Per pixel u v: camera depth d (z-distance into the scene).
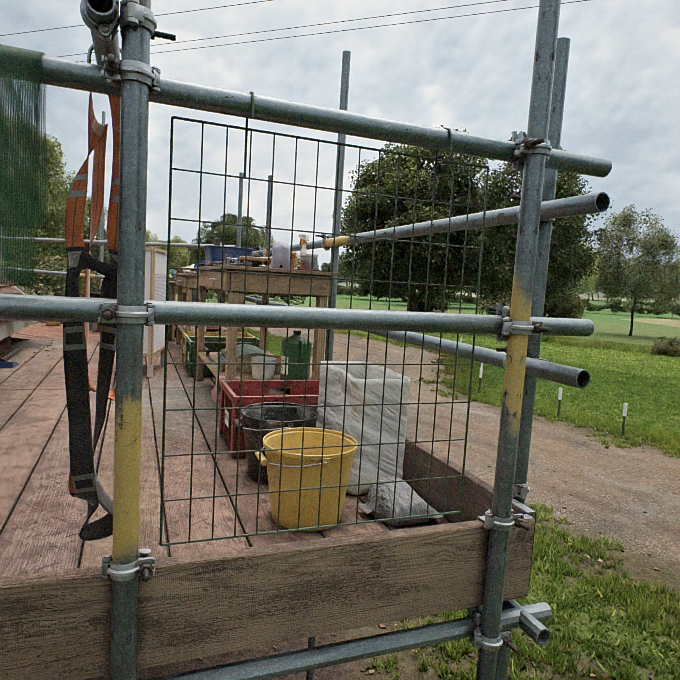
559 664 4.713
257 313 1.128
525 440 1.583
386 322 1.235
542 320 1.401
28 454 2.250
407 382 2.034
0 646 1.020
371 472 2.033
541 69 1.246
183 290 6.385
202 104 1.048
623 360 30.603
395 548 1.307
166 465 2.220
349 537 1.286
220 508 1.839
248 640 1.199
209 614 1.160
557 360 27.483
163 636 1.130
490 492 1.644
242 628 1.191
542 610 1.523
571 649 4.967
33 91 0.936
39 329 6.634
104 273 1.161
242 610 1.186
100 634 1.083
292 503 1.683
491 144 1.277
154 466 2.201
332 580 1.256
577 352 33.899
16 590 1.019
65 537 1.577
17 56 0.920
